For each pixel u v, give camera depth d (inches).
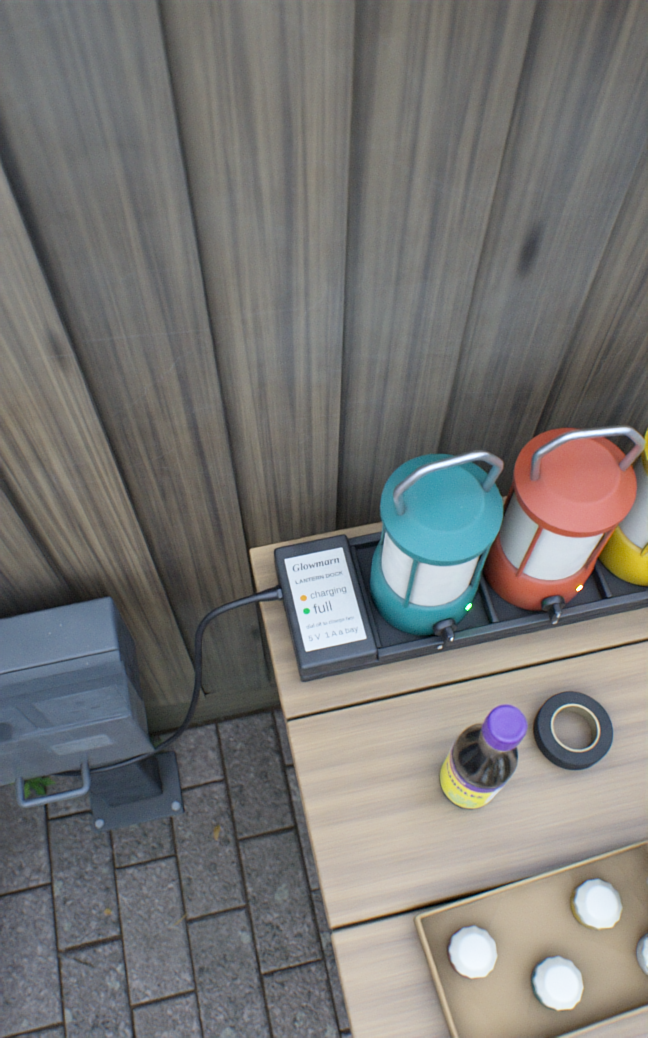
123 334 25.99
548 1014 27.26
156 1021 53.66
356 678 32.28
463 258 25.97
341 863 29.42
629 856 29.29
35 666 35.38
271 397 30.15
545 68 21.23
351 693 32.03
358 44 19.71
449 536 26.60
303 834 58.45
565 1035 26.35
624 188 24.81
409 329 28.53
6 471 30.80
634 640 32.89
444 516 26.82
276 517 37.69
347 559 32.71
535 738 31.05
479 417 34.25
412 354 29.68
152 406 29.22
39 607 40.04
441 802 30.26
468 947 27.15
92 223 22.25
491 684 32.12
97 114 19.58
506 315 29.09
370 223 24.38
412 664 32.49
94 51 18.30
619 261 28.03
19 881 57.33
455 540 26.64
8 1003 54.21
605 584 32.68
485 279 27.47
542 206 25.08
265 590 32.58
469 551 26.78
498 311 28.87
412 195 23.68
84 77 18.78
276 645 32.89
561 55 20.97
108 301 24.73
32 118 19.50
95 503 33.39
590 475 27.40
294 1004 53.94
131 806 59.03
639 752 30.95
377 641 31.79
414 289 26.90
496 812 30.09
